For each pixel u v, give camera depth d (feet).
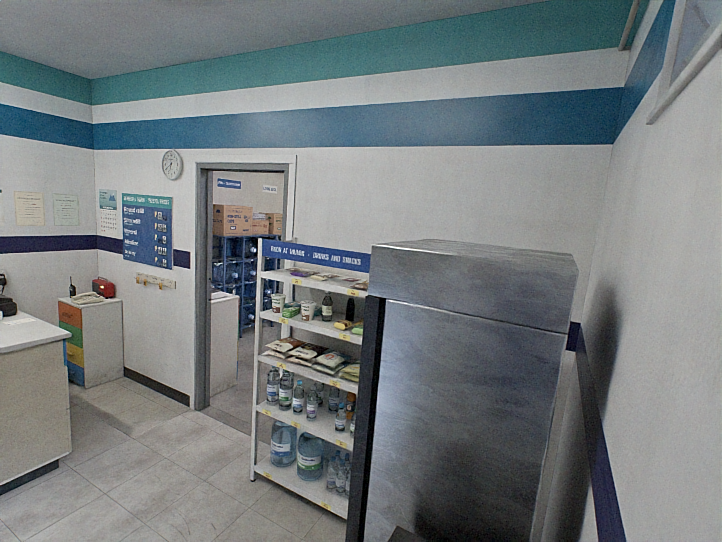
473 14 6.035
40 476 7.725
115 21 7.332
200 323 10.161
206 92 9.074
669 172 2.090
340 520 7.235
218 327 11.216
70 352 11.235
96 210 11.961
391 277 3.382
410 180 6.838
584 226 5.610
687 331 1.449
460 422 3.214
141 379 11.751
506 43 5.850
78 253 11.722
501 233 6.186
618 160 4.439
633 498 1.770
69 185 11.243
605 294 3.715
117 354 11.893
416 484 3.484
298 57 7.710
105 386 11.481
